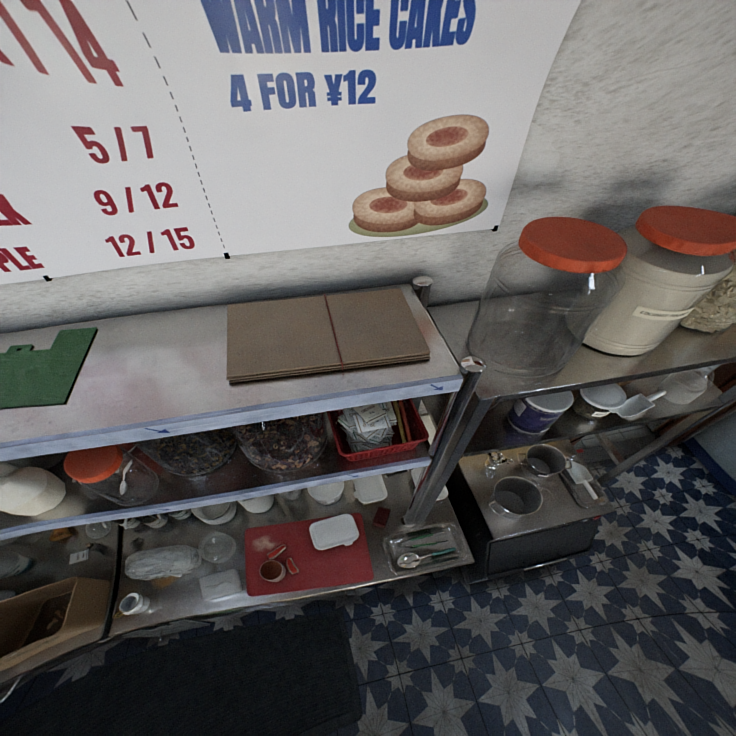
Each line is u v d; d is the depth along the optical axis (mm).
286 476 956
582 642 1915
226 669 1841
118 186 563
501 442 1015
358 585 1473
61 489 900
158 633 1525
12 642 1345
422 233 747
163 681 1829
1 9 440
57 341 718
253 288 791
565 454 1771
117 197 577
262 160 577
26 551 1545
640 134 660
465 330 866
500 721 1752
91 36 446
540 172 689
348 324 725
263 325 722
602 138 651
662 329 730
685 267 633
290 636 1927
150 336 730
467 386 690
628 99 610
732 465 2383
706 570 2142
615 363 799
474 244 805
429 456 992
